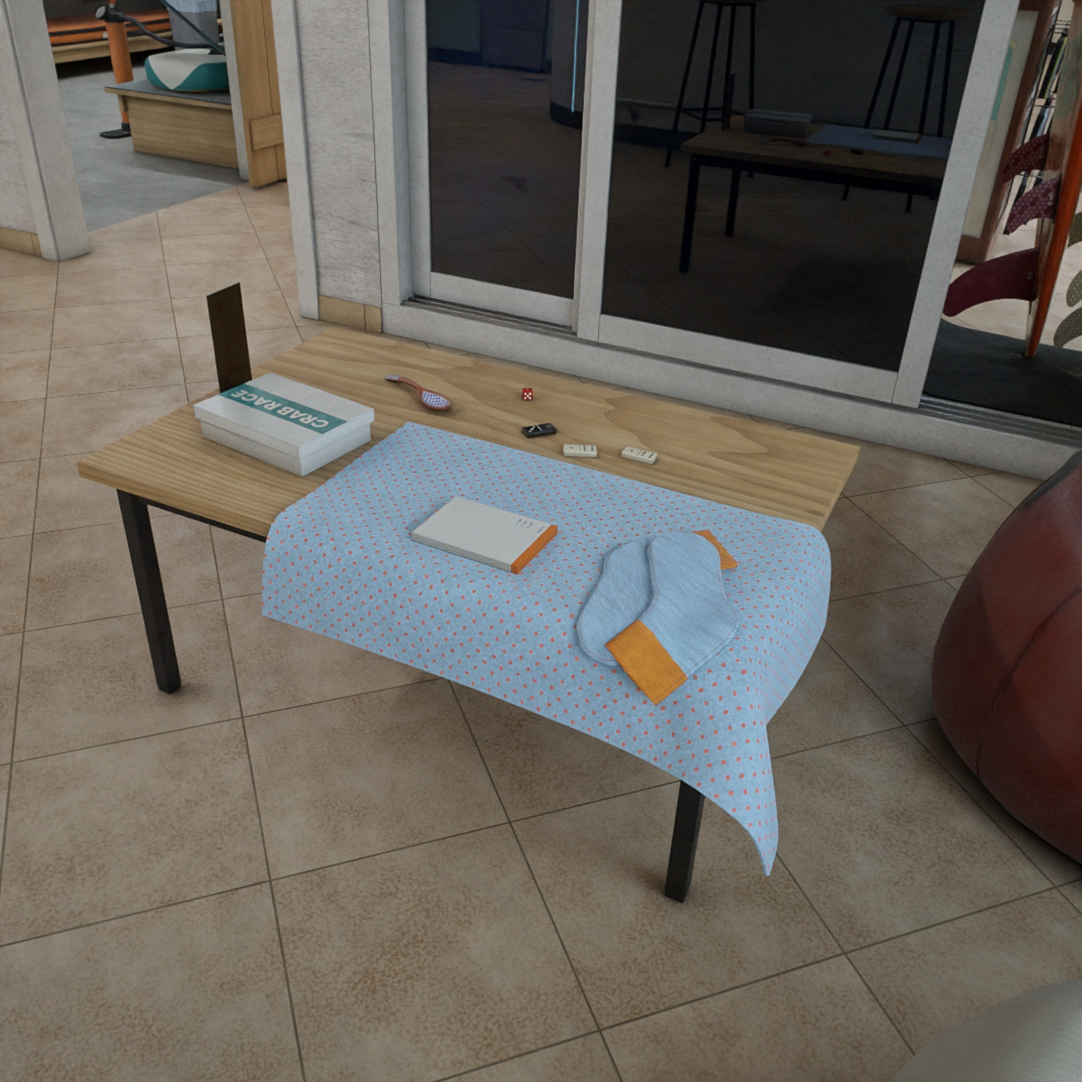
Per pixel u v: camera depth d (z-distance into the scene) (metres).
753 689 1.097
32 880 1.355
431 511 1.350
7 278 3.306
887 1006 1.240
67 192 3.411
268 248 3.652
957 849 1.448
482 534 1.283
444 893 1.358
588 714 1.165
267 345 2.906
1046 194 2.355
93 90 6.094
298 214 2.932
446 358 1.788
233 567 1.977
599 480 1.434
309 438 1.410
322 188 2.872
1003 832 1.477
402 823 1.456
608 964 1.277
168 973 1.248
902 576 2.022
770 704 1.224
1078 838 1.373
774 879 1.394
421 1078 1.148
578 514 1.355
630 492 1.408
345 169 2.810
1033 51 3.358
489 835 1.443
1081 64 2.213
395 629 1.249
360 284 2.967
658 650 1.114
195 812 1.462
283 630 1.818
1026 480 2.371
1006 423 2.396
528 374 1.741
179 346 2.880
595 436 1.554
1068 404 2.498
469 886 1.369
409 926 1.314
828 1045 1.196
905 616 1.910
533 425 1.561
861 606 1.933
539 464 1.468
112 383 2.661
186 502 1.373
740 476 1.463
